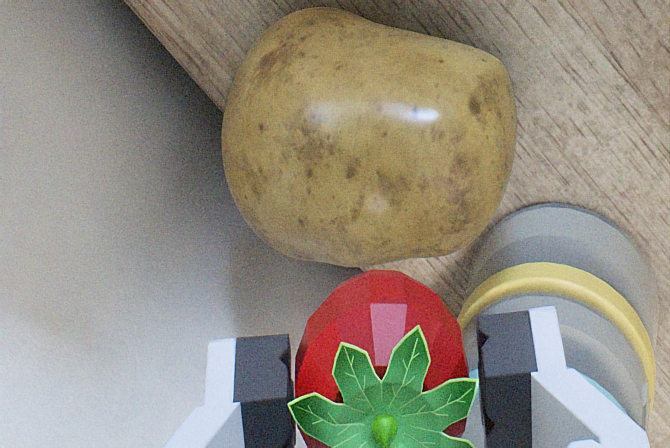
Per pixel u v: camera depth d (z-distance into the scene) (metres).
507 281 0.545
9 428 0.469
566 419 0.268
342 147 0.496
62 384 0.491
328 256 0.508
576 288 0.540
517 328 0.284
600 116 0.557
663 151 0.558
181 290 0.549
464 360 0.281
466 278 0.598
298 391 0.279
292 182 0.500
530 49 0.550
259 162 0.505
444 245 0.509
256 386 0.274
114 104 0.565
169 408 0.520
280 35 0.520
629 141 0.559
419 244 0.506
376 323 0.275
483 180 0.504
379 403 0.273
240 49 0.571
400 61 0.509
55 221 0.519
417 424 0.275
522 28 0.547
